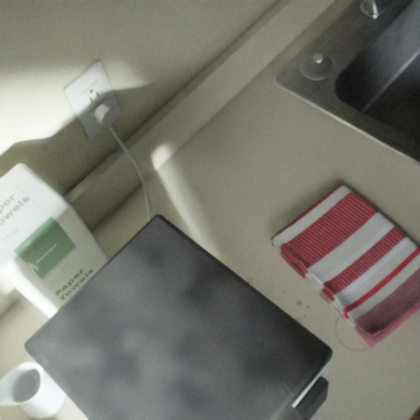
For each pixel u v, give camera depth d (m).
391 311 0.843
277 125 1.066
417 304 0.838
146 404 0.522
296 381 0.511
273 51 1.134
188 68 0.997
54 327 0.575
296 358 0.521
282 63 1.142
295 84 1.106
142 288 0.581
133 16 0.834
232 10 0.999
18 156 0.818
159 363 0.540
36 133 0.820
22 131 0.799
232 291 0.564
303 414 0.542
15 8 0.686
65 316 0.579
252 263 0.934
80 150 0.908
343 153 1.012
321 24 1.178
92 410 0.527
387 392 0.802
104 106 0.867
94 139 0.918
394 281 0.870
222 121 1.092
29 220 0.702
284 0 1.086
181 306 0.565
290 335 0.533
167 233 0.609
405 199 0.948
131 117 0.956
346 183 0.981
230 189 1.012
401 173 0.973
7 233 0.698
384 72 1.248
